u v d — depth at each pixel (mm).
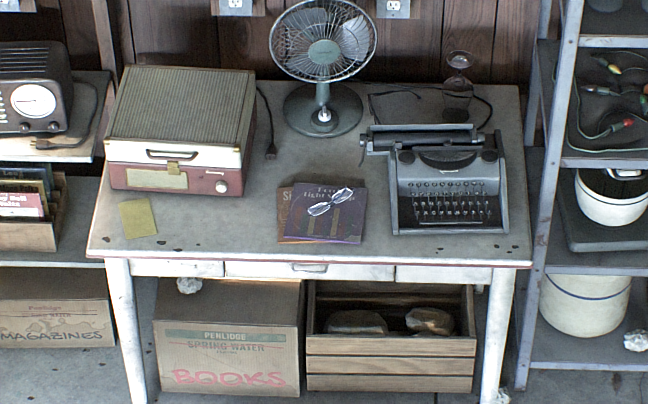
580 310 3936
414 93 3783
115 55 3877
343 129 3689
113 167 3499
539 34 3733
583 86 3583
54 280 4095
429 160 3484
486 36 3870
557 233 3771
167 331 3883
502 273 3461
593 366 3970
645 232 3720
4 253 3965
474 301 4294
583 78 3627
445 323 4138
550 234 3769
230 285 3939
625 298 3965
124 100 3540
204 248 3422
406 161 3474
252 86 3580
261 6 3718
